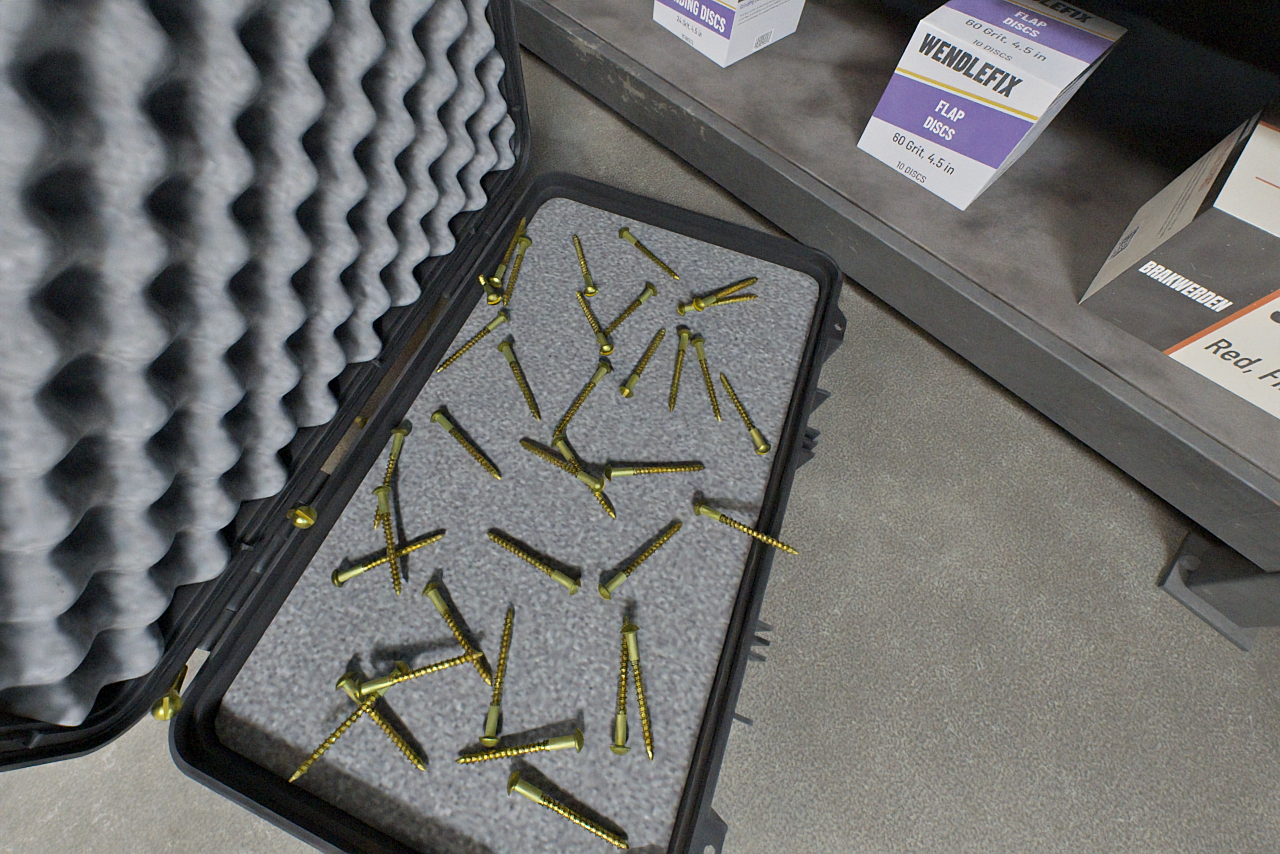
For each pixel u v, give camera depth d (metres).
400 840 0.276
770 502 0.352
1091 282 0.458
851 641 0.442
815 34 0.621
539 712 0.304
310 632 0.320
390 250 0.338
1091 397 0.424
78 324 0.201
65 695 0.241
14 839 0.372
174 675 0.286
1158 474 0.422
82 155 0.183
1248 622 0.438
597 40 0.609
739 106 0.557
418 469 0.368
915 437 0.529
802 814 0.388
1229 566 0.439
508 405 0.393
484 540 0.347
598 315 0.432
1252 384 0.397
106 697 0.268
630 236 0.460
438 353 0.404
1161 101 0.577
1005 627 0.450
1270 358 0.380
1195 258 0.372
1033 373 0.448
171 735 0.276
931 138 0.475
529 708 0.305
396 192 0.326
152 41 0.181
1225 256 0.360
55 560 0.219
